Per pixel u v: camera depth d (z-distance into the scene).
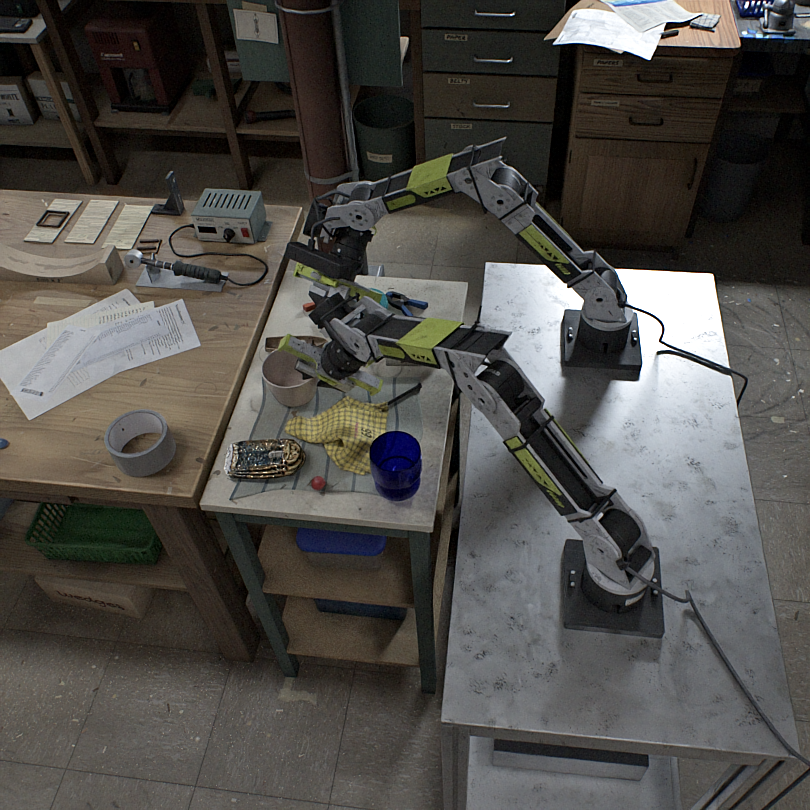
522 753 1.558
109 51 2.923
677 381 1.449
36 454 1.371
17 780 1.783
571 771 1.611
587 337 1.466
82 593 1.977
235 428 1.424
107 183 3.275
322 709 1.870
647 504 1.279
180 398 1.447
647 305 1.581
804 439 2.351
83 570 1.876
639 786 1.607
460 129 2.864
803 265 2.856
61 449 1.377
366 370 1.508
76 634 2.006
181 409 1.430
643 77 2.373
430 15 2.568
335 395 1.467
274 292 1.658
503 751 1.562
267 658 1.954
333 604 1.810
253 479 1.349
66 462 1.358
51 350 1.531
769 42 2.324
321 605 1.824
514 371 1.053
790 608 2.007
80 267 1.651
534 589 1.187
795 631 1.968
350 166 1.628
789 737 1.042
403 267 2.899
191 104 3.140
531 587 1.189
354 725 1.845
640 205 2.710
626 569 1.054
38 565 1.887
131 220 1.791
